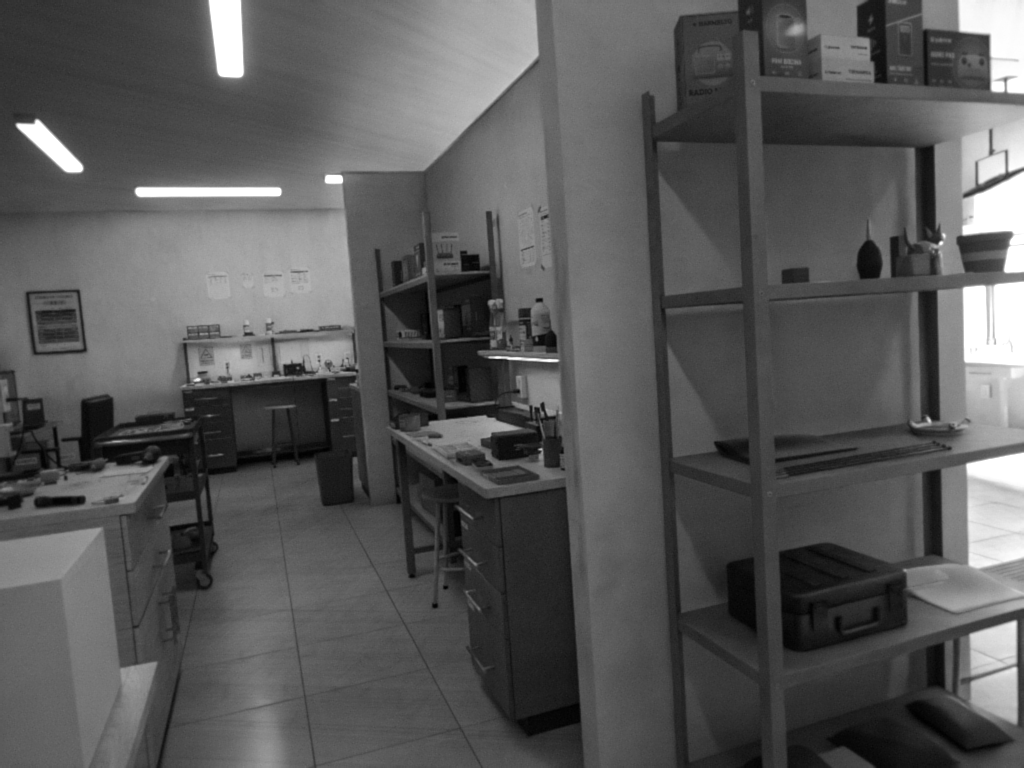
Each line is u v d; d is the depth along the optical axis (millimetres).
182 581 3959
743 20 1477
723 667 1940
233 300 7727
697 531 1887
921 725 1953
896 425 2028
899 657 2159
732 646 1626
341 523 4957
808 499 2008
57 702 871
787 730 2027
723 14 1612
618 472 1797
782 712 1483
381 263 5327
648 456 1824
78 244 7206
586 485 1769
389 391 5295
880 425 2084
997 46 4213
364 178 5252
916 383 2123
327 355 8094
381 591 3593
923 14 2055
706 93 1628
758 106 1383
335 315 8100
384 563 4027
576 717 2292
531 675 2219
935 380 2062
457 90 4328
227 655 2976
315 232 7978
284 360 7918
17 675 855
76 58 3476
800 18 1452
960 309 2167
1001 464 5334
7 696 853
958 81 1620
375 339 5342
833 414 2022
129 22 3134
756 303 1406
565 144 1701
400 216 5356
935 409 2071
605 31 1721
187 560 3753
